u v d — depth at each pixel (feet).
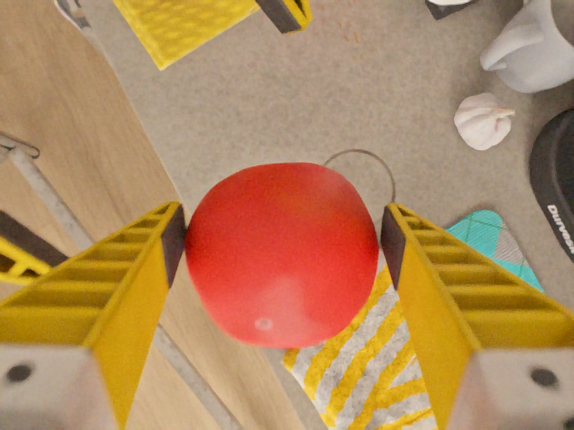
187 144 1.317
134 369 0.308
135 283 0.310
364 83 1.359
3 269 0.360
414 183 1.347
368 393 1.161
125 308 0.290
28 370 0.220
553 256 1.357
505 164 1.367
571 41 1.323
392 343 1.192
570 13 1.272
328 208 0.383
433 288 0.304
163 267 0.383
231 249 0.372
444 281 0.327
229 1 1.330
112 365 0.267
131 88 1.319
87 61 4.304
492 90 1.380
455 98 1.372
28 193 4.194
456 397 0.260
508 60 1.276
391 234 0.413
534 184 1.314
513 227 1.356
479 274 0.324
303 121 1.341
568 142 1.235
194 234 0.405
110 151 4.262
